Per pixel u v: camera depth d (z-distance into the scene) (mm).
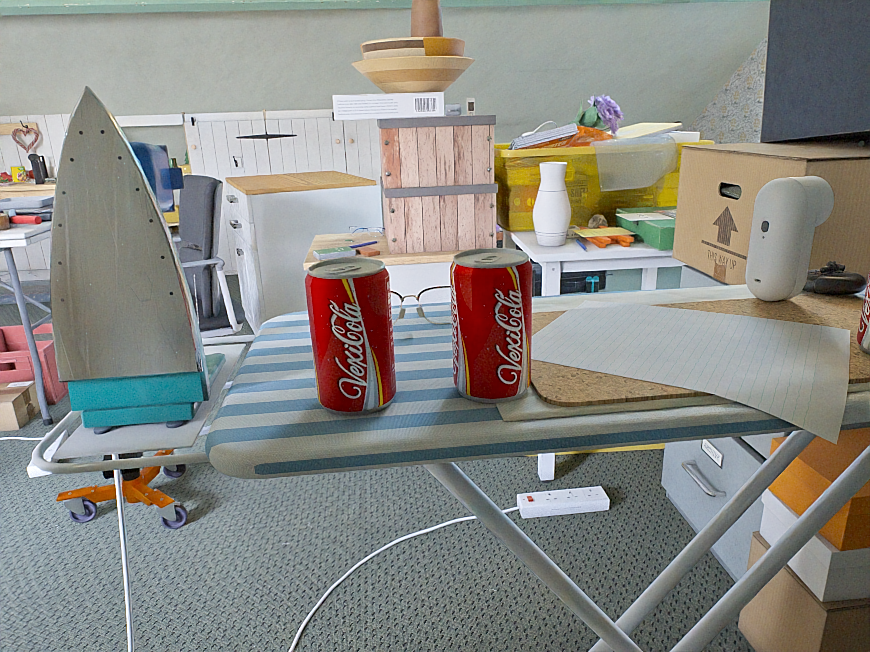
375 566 1565
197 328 548
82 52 3569
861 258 1129
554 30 3742
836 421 485
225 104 4166
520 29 3707
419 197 1803
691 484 1607
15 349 2803
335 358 483
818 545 1072
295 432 479
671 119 4862
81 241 499
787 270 698
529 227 1949
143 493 1747
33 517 1810
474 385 508
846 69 1208
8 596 1508
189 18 3388
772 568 703
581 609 745
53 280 503
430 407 512
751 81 4148
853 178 1078
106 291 509
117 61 3668
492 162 1799
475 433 470
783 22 1387
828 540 1065
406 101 1853
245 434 478
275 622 1402
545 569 721
